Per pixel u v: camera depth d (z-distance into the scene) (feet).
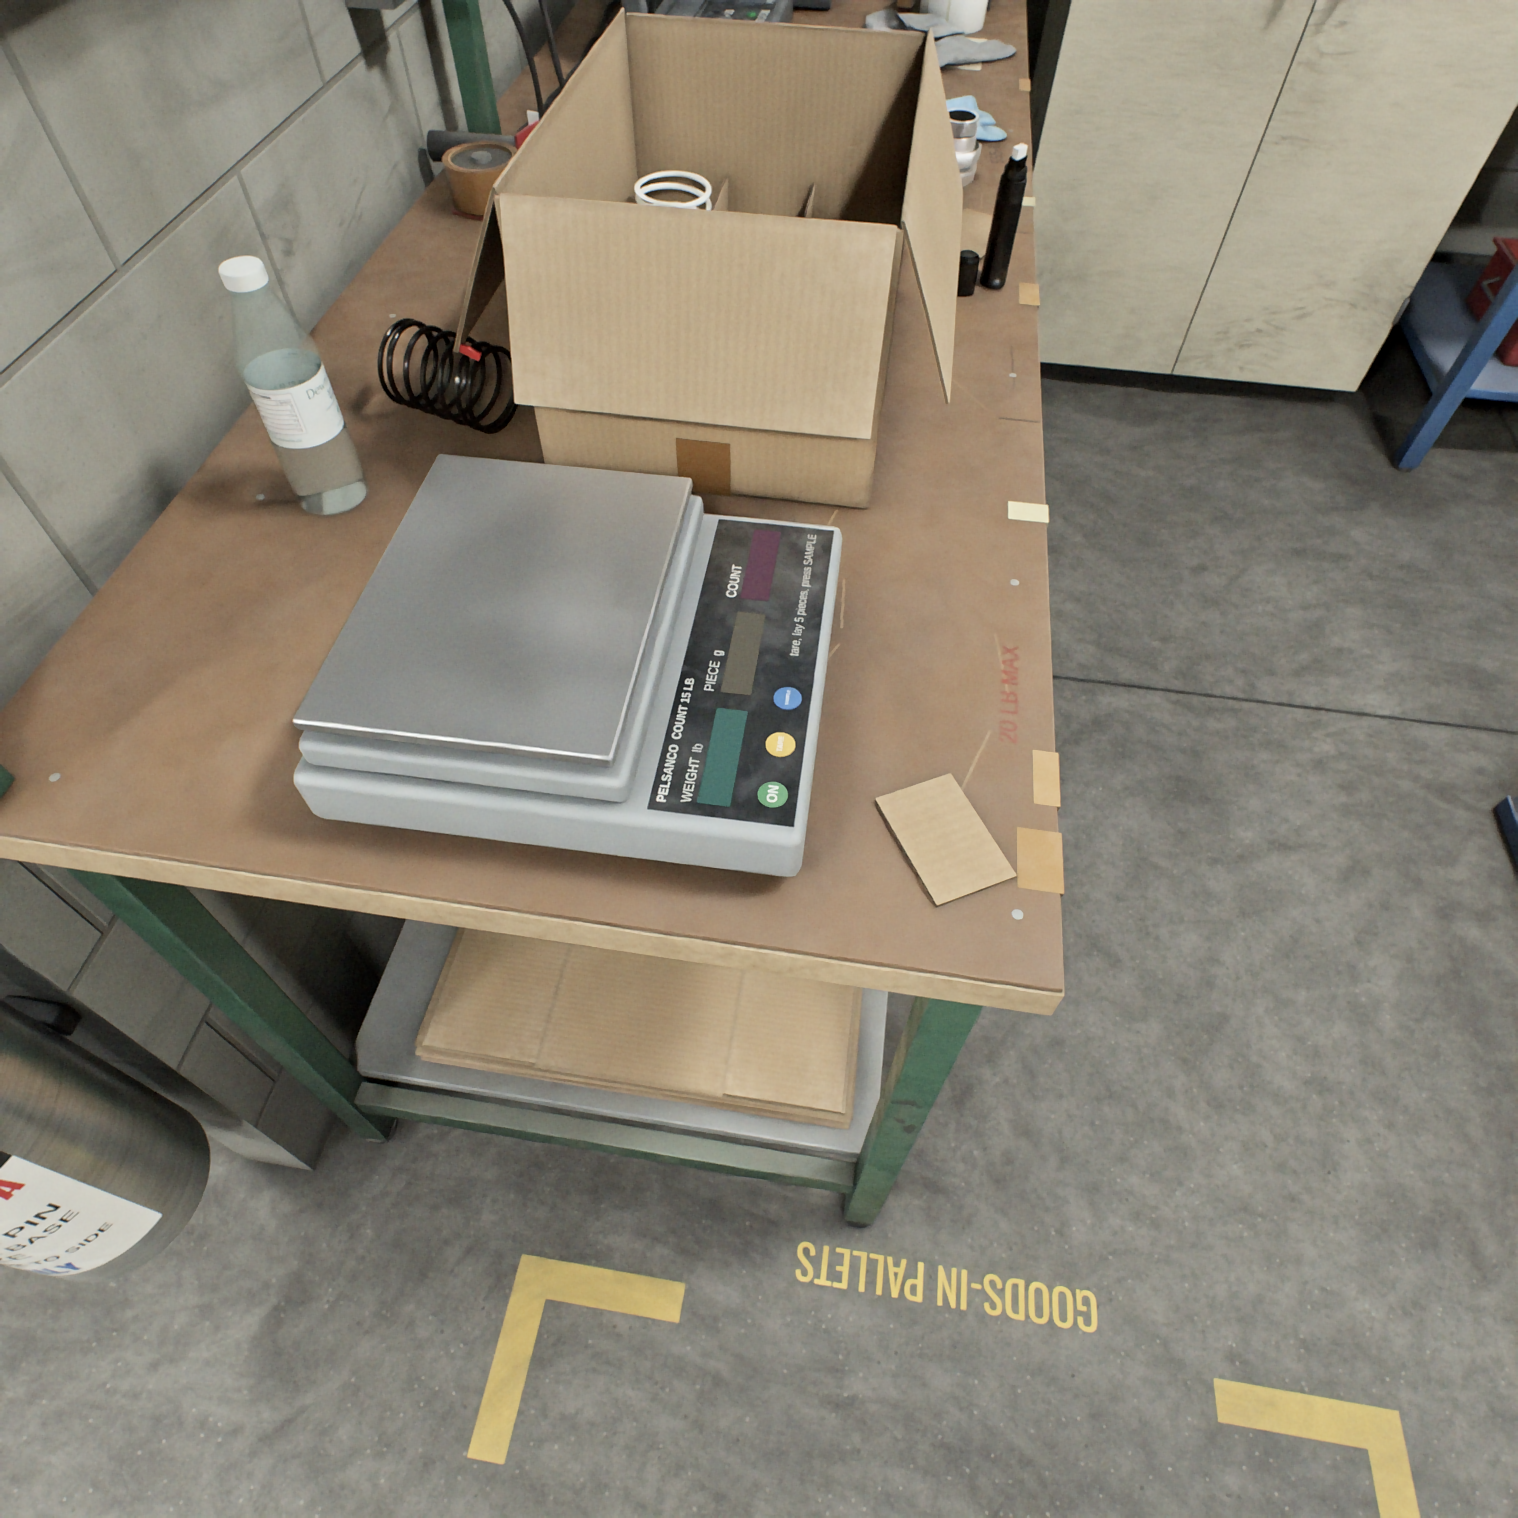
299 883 2.107
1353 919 5.213
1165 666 6.311
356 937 4.497
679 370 2.457
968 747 2.325
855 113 3.188
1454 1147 4.502
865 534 2.789
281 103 3.201
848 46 3.045
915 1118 3.012
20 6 2.244
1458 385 6.980
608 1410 3.856
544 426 2.798
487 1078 4.026
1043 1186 4.380
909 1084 2.783
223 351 3.080
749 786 1.999
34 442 2.433
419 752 1.946
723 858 2.011
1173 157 6.775
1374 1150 4.490
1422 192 6.709
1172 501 7.333
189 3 2.750
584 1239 4.228
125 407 2.711
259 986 3.225
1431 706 6.129
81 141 2.455
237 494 2.867
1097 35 6.297
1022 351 3.383
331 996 4.333
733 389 2.463
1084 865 5.397
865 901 2.071
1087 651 6.384
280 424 2.566
